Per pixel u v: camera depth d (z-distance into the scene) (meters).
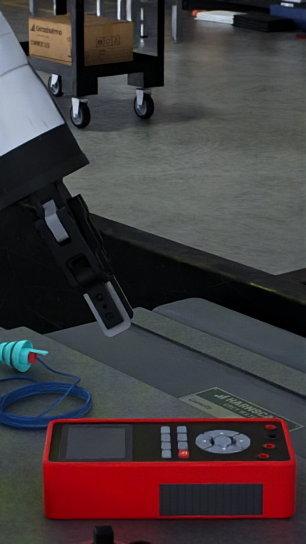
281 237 3.880
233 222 4.029
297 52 7.261
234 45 7.493
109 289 1.035
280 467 1.031
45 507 1.042
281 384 1.327
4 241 1.950
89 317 1.816
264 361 1.386
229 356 1.399
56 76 5.910
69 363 1.358
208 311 1.533
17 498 1.076
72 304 1.842
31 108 1.021
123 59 5.442
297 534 1.022
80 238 0.998
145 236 1.737
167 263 1.662
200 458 1.043
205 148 4.991
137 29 8.095
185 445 1.063
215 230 3.945
